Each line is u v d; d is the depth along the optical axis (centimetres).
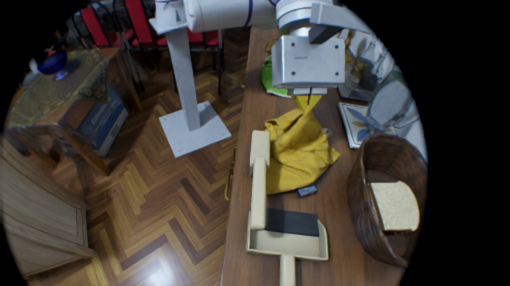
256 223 27.1
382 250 24.6
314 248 31.6
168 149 153.7
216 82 196.7
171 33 94.4
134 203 130.8
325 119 47.4
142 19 132.6
